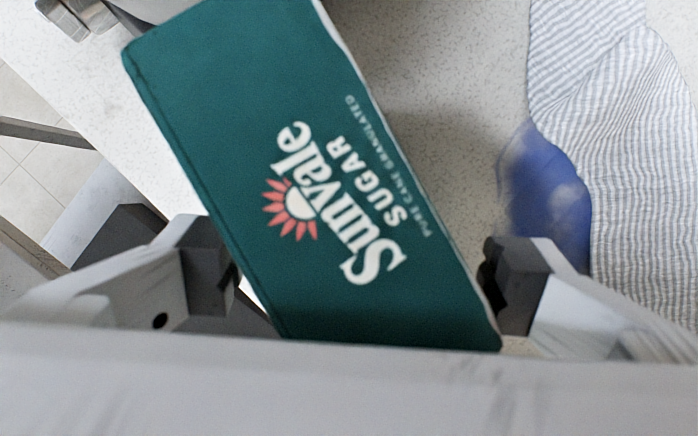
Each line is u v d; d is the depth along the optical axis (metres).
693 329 0.248
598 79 0.219
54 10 0.196
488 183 0.251
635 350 0.062
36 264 0.433
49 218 1.160
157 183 0.253
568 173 0.250
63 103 0.252
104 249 0.909
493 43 0.249
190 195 0.253
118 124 0.252
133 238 0.908
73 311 0.061
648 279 0.248
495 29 0.249
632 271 0.247
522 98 0.250
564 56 0.244
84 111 0.252
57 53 0.251
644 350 0.062
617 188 0.244
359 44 0.250
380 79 0.250
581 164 0.245
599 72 0.220
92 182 1.007
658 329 0.067
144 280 0.075
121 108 0.252
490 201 0.251
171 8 0.146
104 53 0.251
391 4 0.249
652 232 0.246
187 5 0.149
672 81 0.238
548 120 0.233
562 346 0.082
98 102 0.252
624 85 0.217
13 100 1.153
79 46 0.251
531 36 0.246
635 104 0.232
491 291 0.093
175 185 0.253
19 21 0.251
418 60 0.249
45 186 1.158
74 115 0.252
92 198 1.008
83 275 0.069
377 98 0.250
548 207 0.250
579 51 0.244
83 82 0.251
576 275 0.082
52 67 0.251
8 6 0.251
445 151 0.251
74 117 0.252
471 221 0.252
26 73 0.251
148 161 0.252
